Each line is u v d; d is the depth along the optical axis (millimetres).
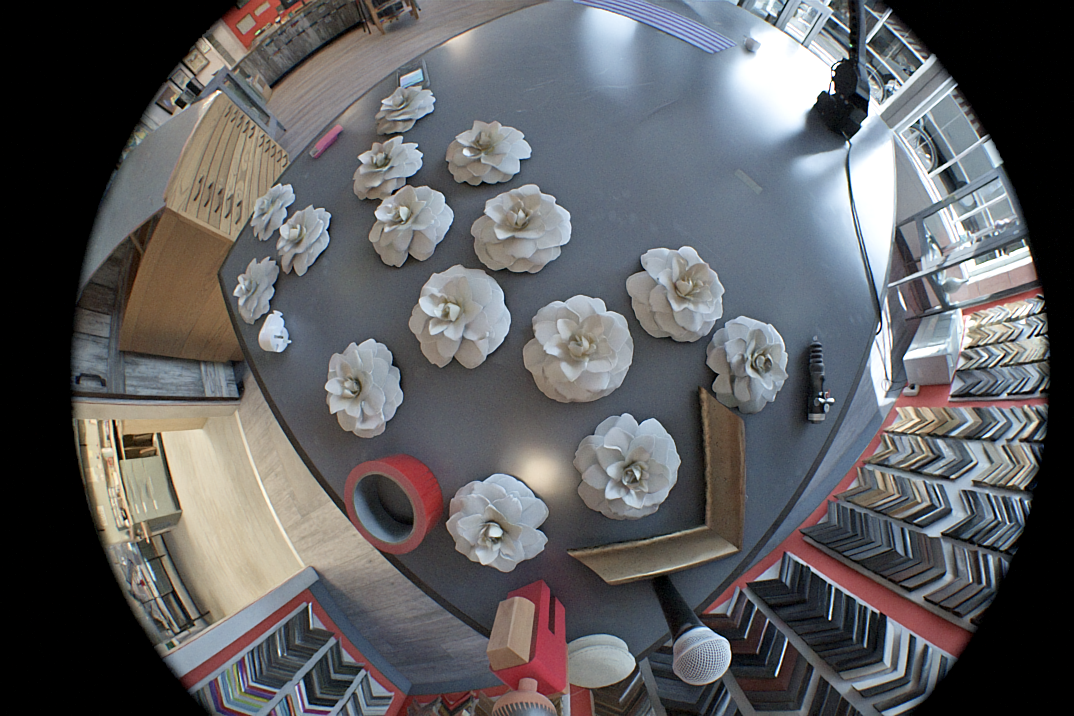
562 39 351
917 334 1005
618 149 330
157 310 405
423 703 869
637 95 338
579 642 279
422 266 319
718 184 327
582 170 327
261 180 828
